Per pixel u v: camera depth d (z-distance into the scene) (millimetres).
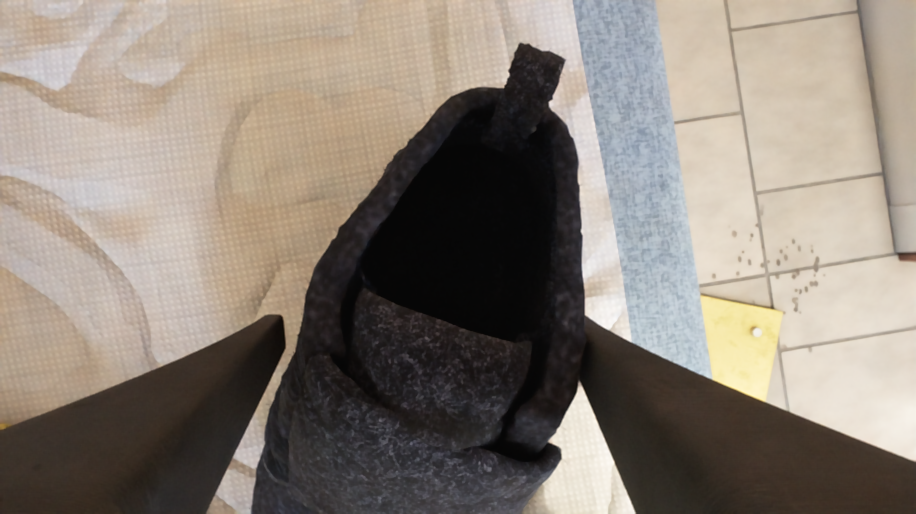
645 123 151
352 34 148
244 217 147
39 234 145
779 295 1065
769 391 1065
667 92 154
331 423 83
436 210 144
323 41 148
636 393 74
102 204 146
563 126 91
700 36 1057
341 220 148
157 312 147
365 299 88
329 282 88
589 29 151
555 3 149
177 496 63
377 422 81
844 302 1069
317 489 98
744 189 1061
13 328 146
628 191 151
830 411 1070
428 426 80
